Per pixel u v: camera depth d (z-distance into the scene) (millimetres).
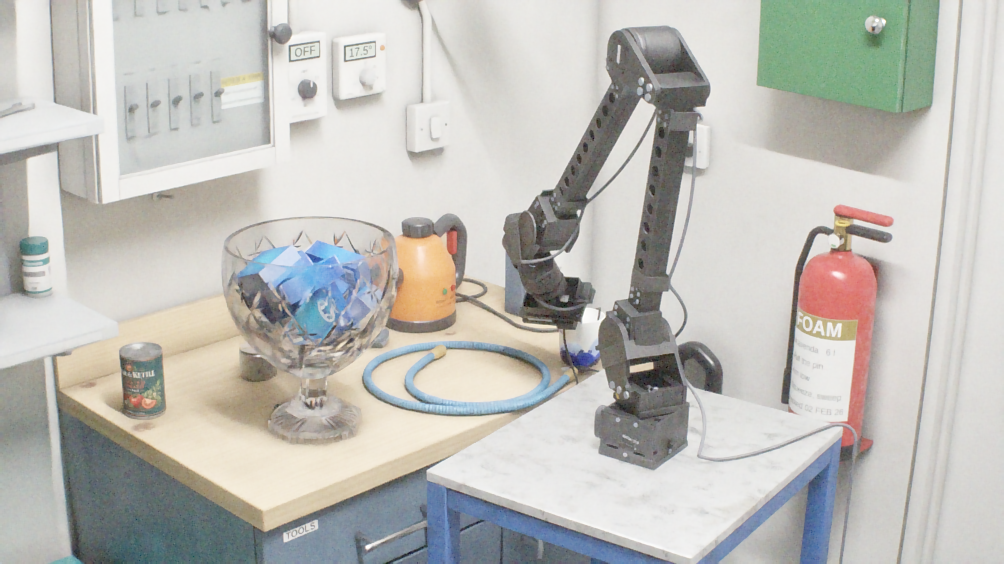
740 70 2803
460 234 2647
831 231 2614
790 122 2748
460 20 2736
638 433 1945
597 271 3186
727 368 2990
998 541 2698
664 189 1866
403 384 2315
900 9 2380
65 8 2069
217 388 2282
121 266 2312
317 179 2575
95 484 2249
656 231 1894
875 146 2627
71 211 2219
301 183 2550
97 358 2297
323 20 2498
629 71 1840
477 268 2932
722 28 2810
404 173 2725
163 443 2083
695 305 3013
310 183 2565
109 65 2060
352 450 2081
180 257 2395
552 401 2164
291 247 2018
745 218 2874
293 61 2417
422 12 2642
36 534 2299
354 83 2545
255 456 2053
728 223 2907
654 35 1848
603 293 3188
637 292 1943
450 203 2833
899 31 2391
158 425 2142
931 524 2767
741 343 2950
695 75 1840
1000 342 2612
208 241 2431
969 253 2592
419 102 2710
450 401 2220
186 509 2053
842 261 2588
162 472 2079
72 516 2346
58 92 2134
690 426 2084
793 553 2968
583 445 2020
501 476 1925
